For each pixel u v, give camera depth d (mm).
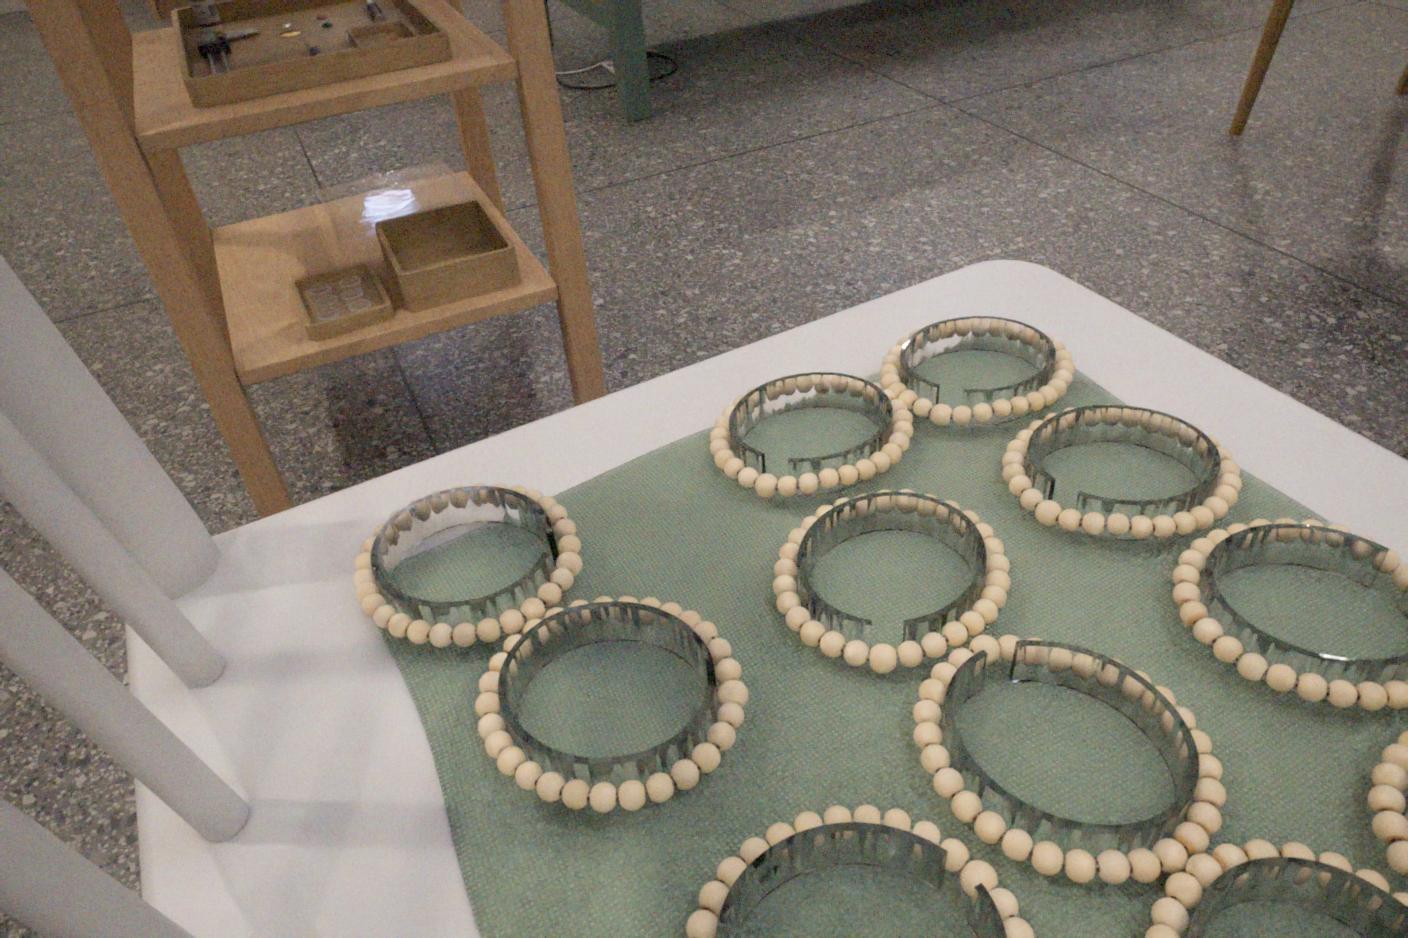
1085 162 1744
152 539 341
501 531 370
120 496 329
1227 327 1293
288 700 315
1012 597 328
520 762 277
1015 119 1931
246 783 292
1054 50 2253
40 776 859
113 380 1381
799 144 1905
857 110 2032
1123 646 309
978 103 2015
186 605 353
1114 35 2311
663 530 366
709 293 1462
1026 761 279
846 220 1625
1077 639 312
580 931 249
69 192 1970
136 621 300
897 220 1612
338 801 285
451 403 1277
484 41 1014
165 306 934
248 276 1174
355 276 1142
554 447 412
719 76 2271
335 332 1043
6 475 262
